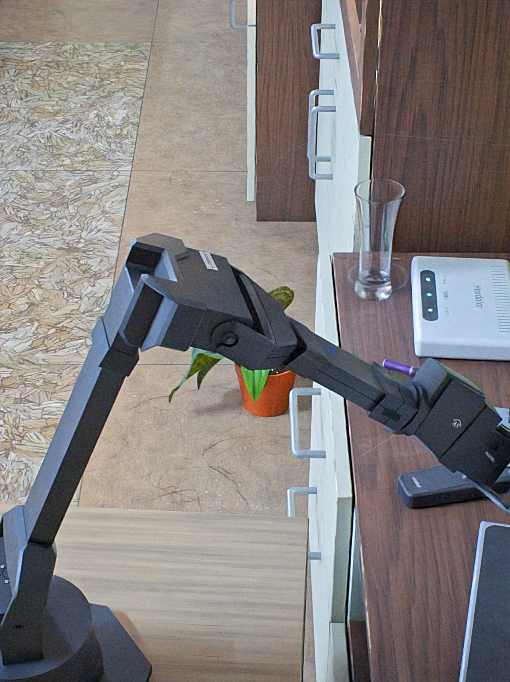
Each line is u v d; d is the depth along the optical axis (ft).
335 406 5.125
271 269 9.422
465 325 5.396
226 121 11.377
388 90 5.692
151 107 11.594
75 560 4.286
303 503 7.407
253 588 4.190
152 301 3.118
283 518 4.456
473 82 5.673
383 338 5.495
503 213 6.035
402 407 3.490
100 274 9.350
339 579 4.929
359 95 5.794
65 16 13.313
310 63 9.261
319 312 5.889
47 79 12.060
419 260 5.806
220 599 4.151
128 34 12.943
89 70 12.231
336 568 4.897
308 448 7.800
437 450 3.607
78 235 9.789
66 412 3.392
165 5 13.581
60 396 8.192
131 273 3.188
